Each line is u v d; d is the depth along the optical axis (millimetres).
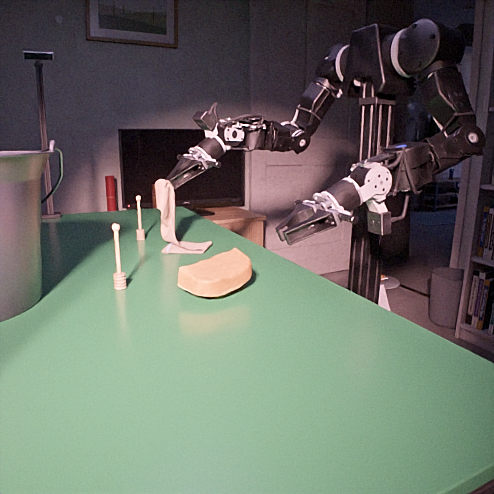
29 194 564
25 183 550
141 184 2265
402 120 3578
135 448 324
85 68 2177
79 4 2087
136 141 2201
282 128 1055
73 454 315
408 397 392
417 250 3808
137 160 2226
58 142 2201
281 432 345
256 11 2408
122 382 417
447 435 336
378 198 721
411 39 806
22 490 276
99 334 522
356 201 705
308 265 3021
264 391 405
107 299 640
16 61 2017
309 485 288
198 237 1058
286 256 2911
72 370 437
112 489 282
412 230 4685
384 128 965
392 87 895
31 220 577
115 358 464
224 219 2293
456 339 2061
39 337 510
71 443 327
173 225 935
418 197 6205
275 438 338
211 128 945
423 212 5923
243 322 562
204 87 2505
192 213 1408
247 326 550
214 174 2426
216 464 309
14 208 536
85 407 375
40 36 2040
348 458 314
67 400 384
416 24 794
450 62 775
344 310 602
